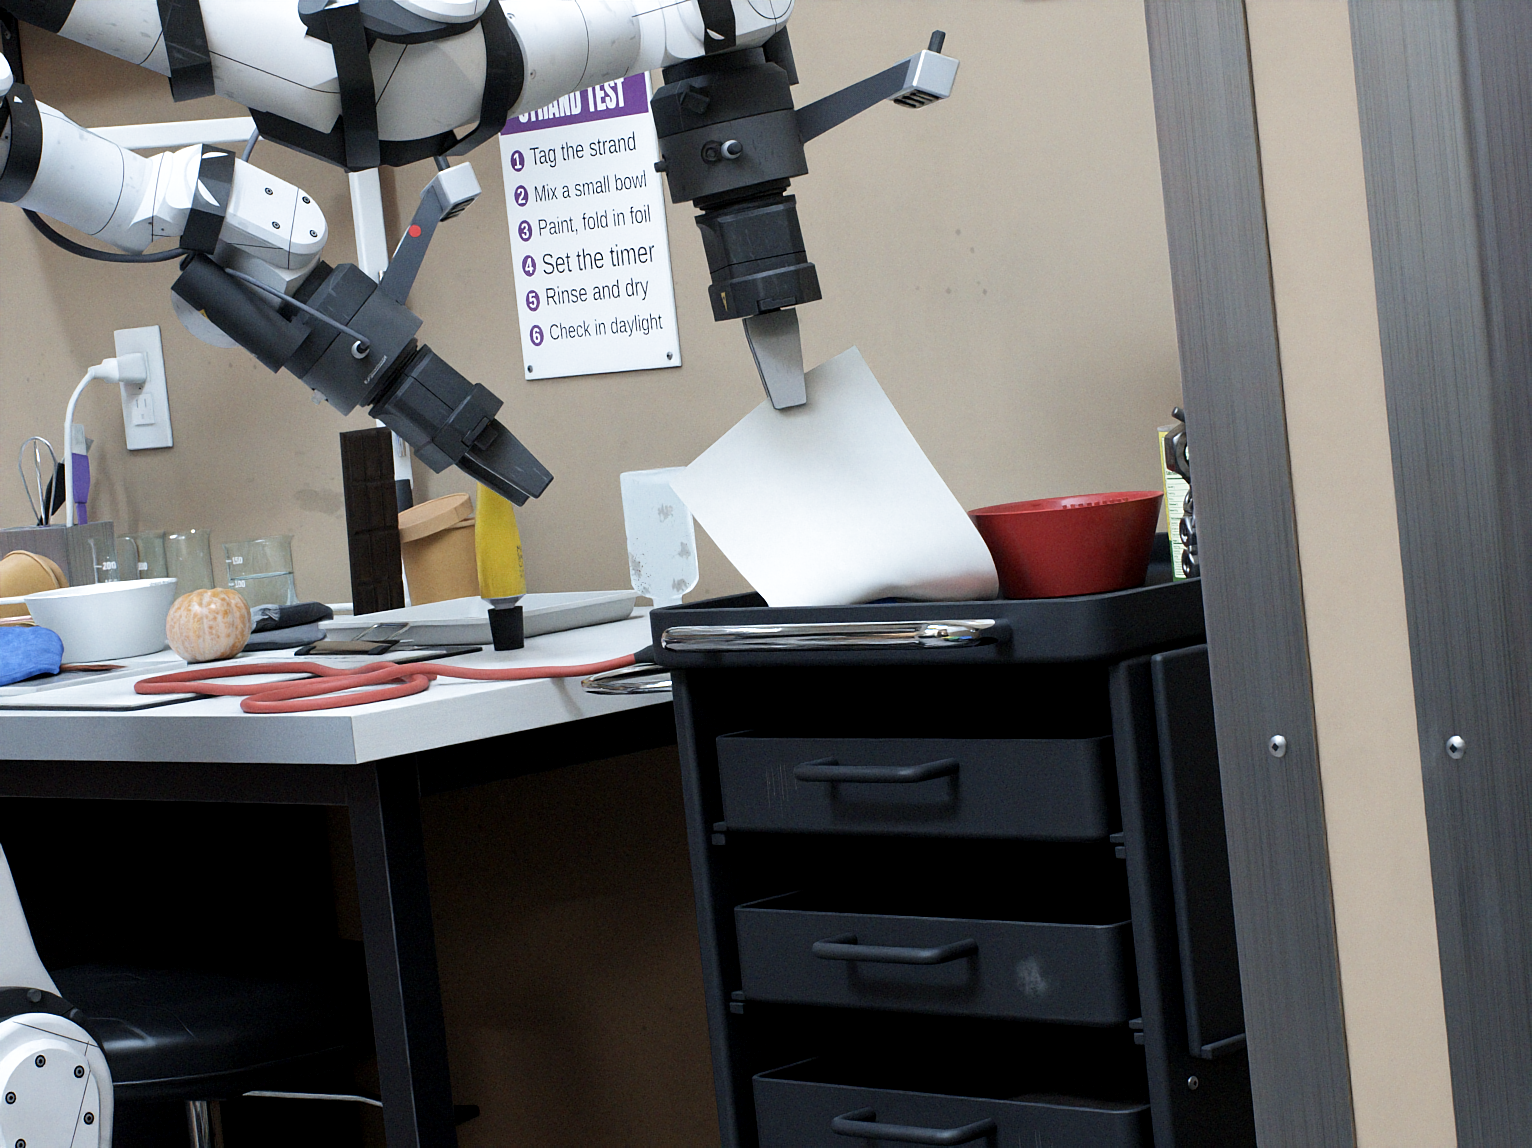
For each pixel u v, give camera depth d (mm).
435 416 2829
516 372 3405
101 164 2772
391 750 2651
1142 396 2918
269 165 3611
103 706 2871
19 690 3082
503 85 2337
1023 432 3004
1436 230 1197
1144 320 2908
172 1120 3539
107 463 3843
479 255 3421
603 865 3402
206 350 3711
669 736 2866
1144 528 2603
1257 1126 1289
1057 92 2941
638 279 3277
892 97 2577
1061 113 2940
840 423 2547
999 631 2296
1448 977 1227
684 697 2541
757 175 2491
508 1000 3513
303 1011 3093
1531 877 1201
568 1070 3467
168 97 3705
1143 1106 2327
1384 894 1242
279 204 2813
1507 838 1205
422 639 3140
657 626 2518
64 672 3184
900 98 2568
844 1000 2470
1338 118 1219
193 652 3209
